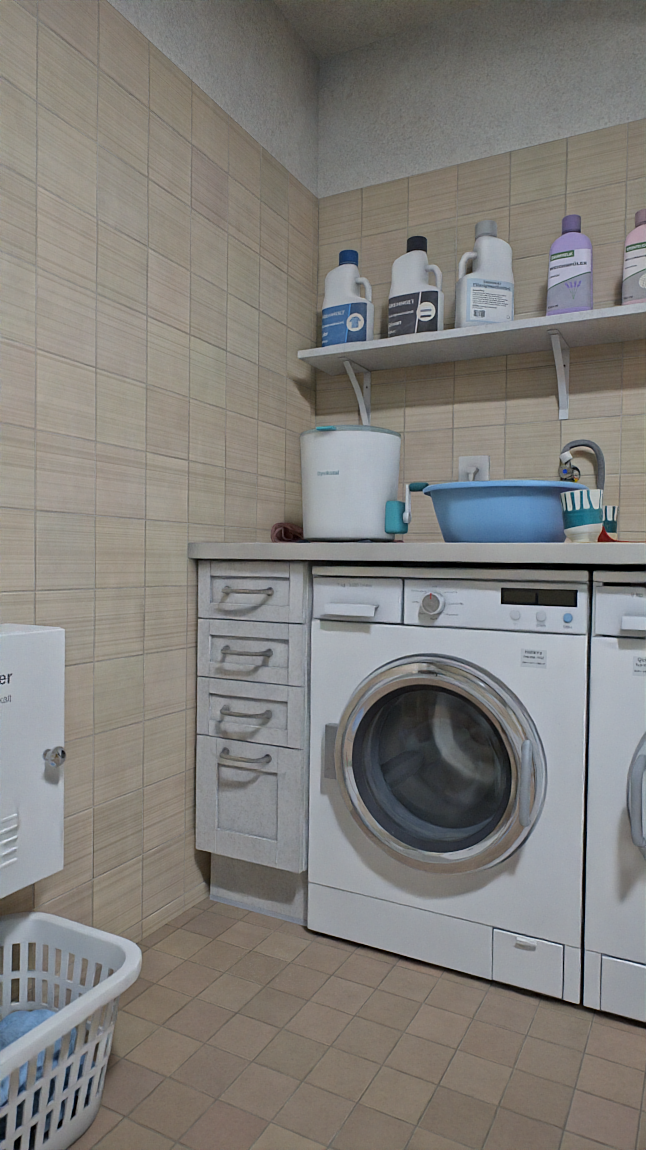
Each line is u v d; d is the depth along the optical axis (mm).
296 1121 1126
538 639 1433
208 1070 1235
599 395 1927
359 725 1571
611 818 1375
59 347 1411
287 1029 1346
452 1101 1172
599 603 1376
